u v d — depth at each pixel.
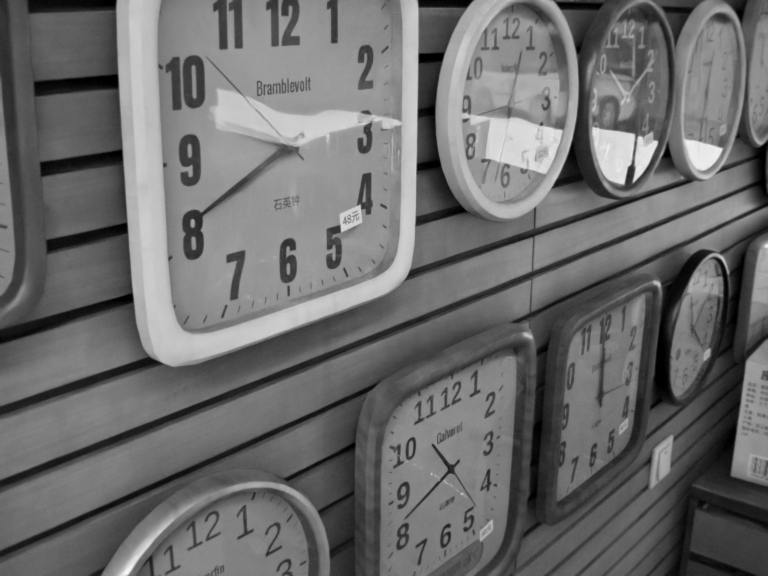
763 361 1.841
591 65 1.179
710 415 1.982
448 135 0.975
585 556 1.592
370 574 1.011
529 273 1.266
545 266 1.298
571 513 1.389
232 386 0.864
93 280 0.725
